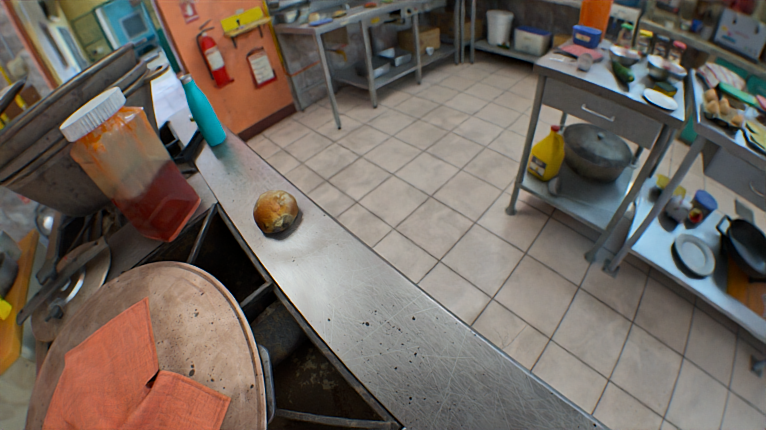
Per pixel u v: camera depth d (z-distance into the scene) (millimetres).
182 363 342
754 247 864
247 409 307
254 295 484
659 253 1044
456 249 1504
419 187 1848
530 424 307
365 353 409
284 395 555
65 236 751
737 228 940
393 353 404
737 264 833
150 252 605
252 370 343
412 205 1753
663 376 865
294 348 601
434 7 2635
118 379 315
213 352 357
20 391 404
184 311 405
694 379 802
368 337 426
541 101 1088
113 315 403
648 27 1557
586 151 1304
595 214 1232
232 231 616
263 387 326
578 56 981
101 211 923
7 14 755
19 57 918
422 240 1572
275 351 599
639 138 816
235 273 792
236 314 402
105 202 707
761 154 486
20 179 449
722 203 1369
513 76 2842
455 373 372
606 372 957
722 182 628
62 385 305
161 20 1540
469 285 1356
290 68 2441
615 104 824
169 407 295
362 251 535
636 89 804
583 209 1263
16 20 818
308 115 2718
